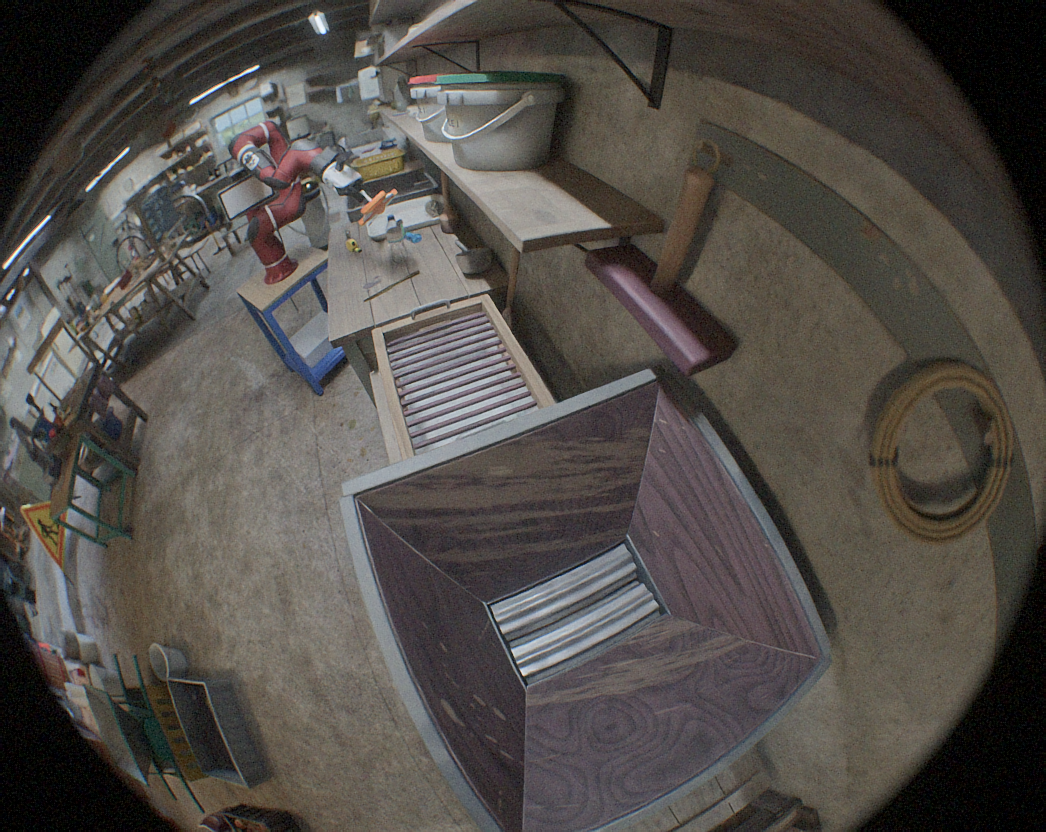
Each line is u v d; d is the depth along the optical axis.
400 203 1.430
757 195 0.251
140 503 1.271
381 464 1.578
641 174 0.416
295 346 1.685
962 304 0.081
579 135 0.492
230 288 2.523
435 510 0.411
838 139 0.136
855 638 0.221
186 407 1.726
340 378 1.868
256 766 0.539
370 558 0.331
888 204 0.124
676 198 0.380
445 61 0.837
